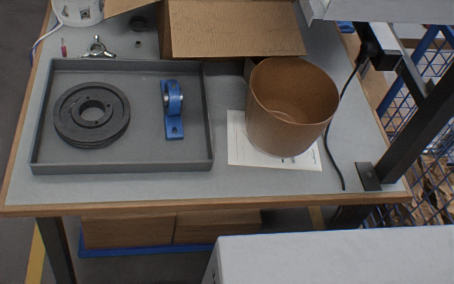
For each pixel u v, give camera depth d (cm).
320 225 178.6
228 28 97.5
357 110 111.9
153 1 99.6
